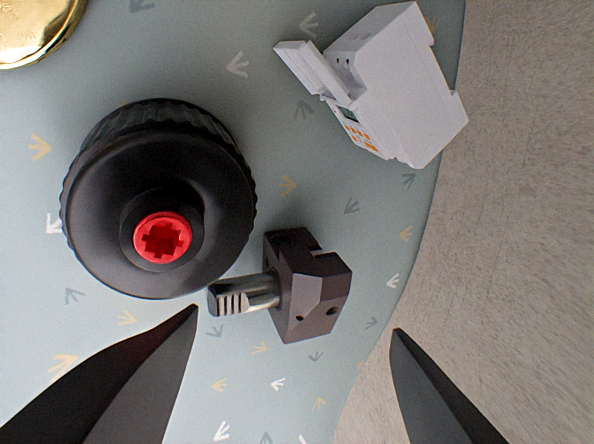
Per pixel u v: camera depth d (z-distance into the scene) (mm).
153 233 132
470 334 239
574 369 198
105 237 126
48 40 139
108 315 190
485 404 240
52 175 163
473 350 238
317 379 262
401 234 247
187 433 229
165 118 133
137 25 161
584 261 183
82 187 119
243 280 180
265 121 193
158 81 170
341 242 230
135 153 122
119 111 163
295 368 250
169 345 88
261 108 190
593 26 180
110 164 120
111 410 63
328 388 269
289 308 166
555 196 189
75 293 180
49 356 184
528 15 203
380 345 341
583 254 183
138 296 135
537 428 220
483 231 233
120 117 145
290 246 195
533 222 199
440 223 278
